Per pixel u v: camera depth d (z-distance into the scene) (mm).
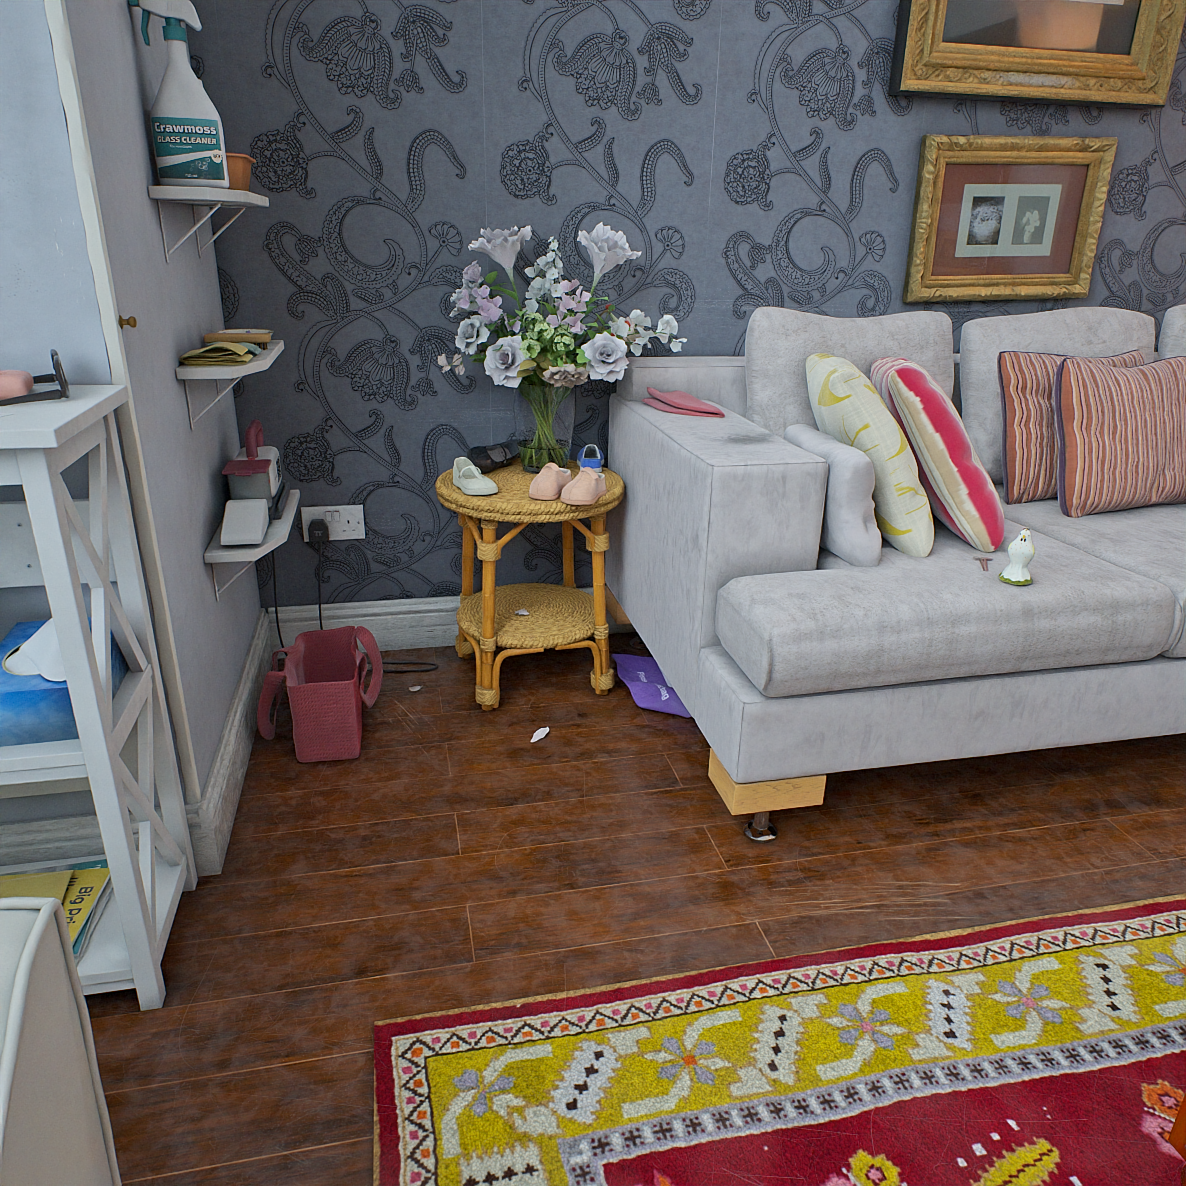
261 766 1817
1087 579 1561
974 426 2128
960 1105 1122
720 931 1408
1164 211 2365
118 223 1224
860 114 2107
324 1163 1046
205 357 1551
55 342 1183
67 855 1439
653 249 2119
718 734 1553
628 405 2032
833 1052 1192
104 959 1233
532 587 2280
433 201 1980
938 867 1561
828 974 1318
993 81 2109
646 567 1930
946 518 1738
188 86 1388
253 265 1950
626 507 2068
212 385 1804
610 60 1952
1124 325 2146
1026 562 1520
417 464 2187
